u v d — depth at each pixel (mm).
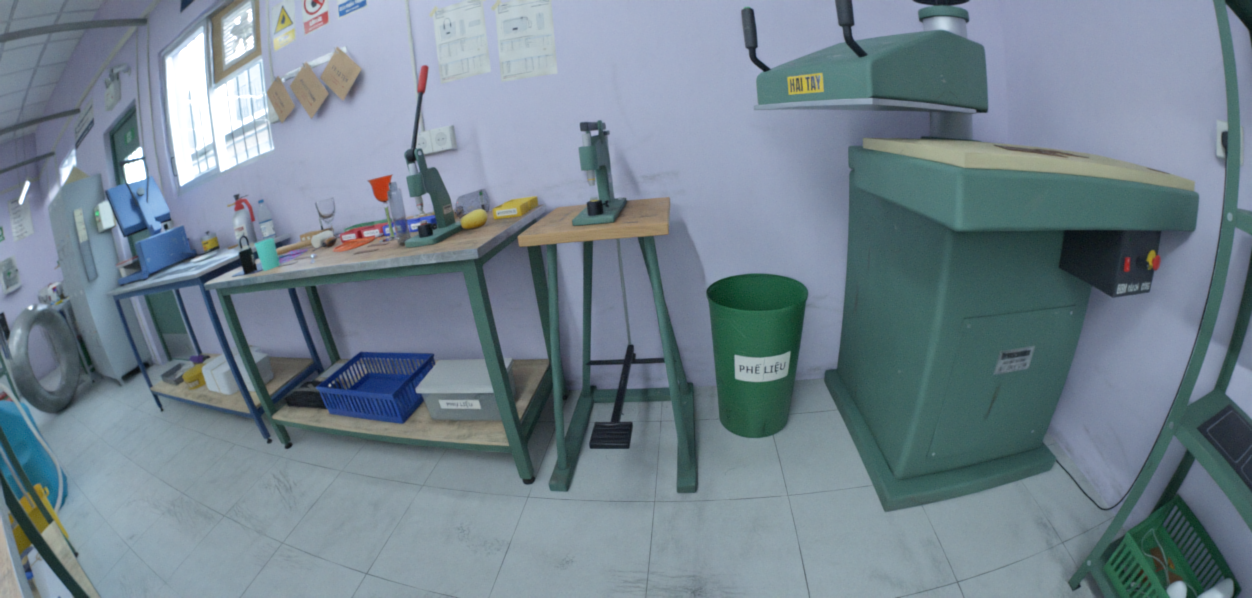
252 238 1700
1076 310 767
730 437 1446
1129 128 591
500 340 1817
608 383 1822
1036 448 940
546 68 1399
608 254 1618
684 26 1292
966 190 516
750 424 1394
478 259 1095
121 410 1765
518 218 1344
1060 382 844
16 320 1200
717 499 1190
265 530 1081
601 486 1303
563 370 1828
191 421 1707
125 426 1589
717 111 1383
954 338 854
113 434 1488
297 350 2048
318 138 1590
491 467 1427
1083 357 887
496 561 1045
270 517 1143
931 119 1070
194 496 1171
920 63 707
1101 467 729
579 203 1562
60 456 1137
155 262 1554
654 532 1107
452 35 1384
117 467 1220
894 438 1055
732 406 1408
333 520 1168
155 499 1094
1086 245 631
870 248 1220
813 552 946
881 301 1161
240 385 1450
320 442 1583
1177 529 331
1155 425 527
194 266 1419
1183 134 385
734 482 1244
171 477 1250
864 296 1294
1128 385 665
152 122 1654
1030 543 711
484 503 1263
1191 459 351
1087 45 664
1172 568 275
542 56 1384
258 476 1345
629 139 1457
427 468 1432
